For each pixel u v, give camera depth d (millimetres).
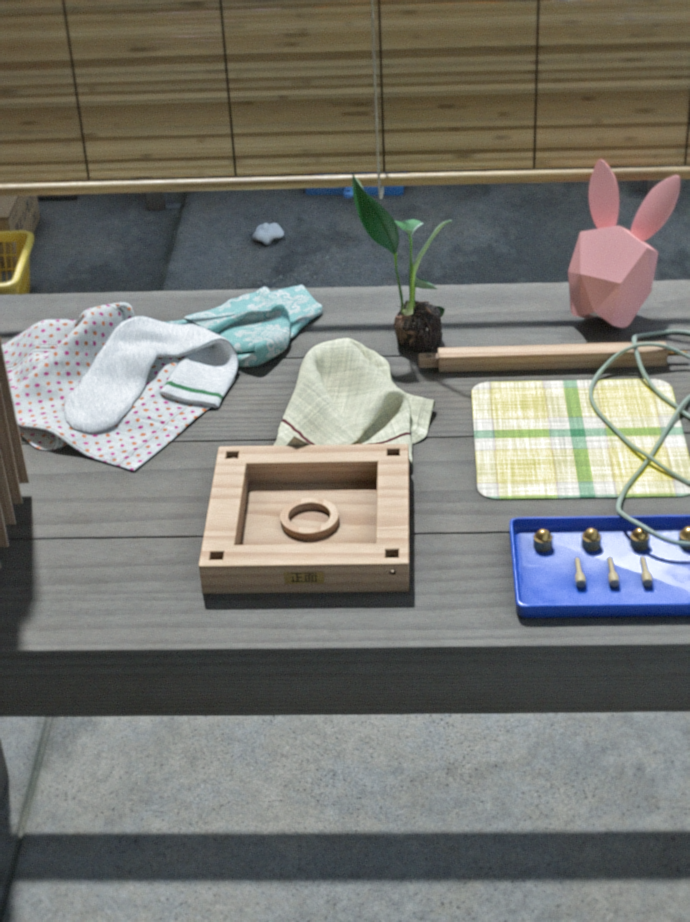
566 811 2280
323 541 1504
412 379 1749
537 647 1388
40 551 1527
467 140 1805
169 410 1710
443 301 1887
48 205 3981
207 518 1502
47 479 1624
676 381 1723
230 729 2446
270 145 1816
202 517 1560
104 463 1643
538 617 1415
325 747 2406
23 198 3760
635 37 1728
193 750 2412
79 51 1759
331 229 3804
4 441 1530
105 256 3742
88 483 1615
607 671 1401
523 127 1793
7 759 2413
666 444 1624
